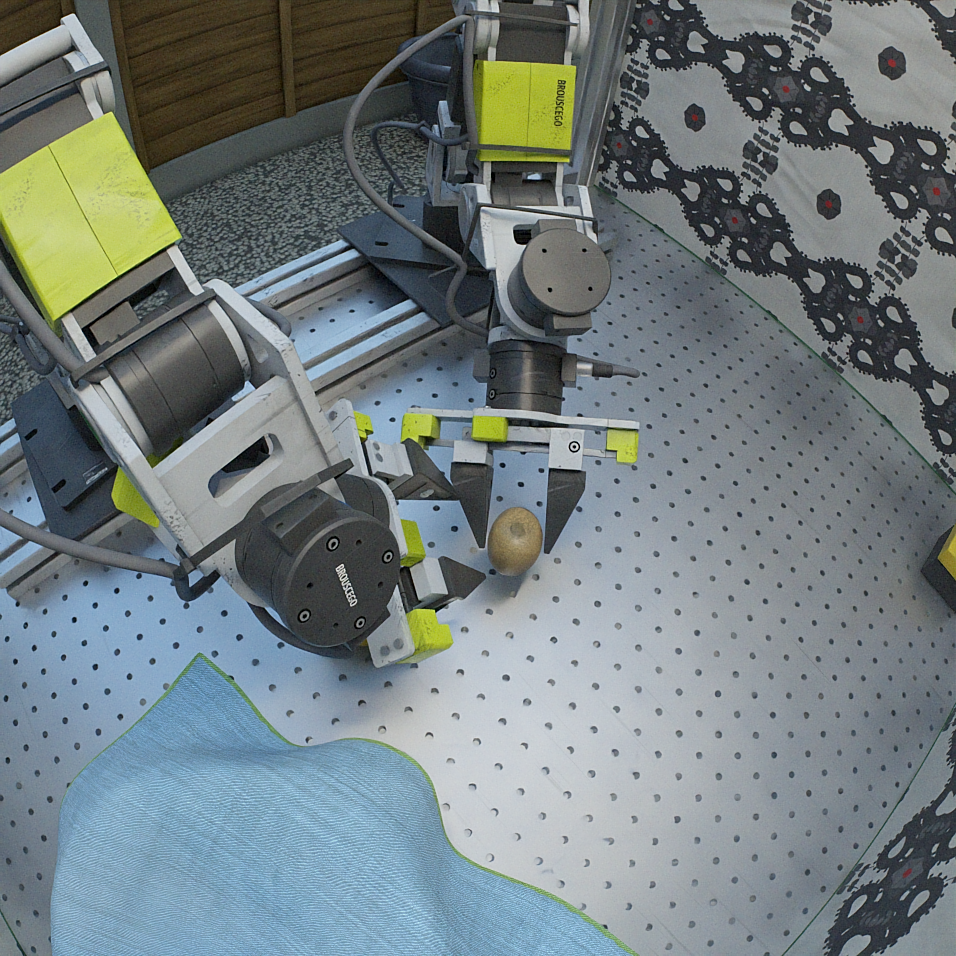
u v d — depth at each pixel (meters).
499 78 0.368
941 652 0.528
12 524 0.206
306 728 0.452
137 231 0.222
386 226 0.676
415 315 0.634
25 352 0.354
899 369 0.631
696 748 0.470
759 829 0.435
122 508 0.284
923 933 0.256
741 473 0.614
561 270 0.368
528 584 0.532
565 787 0.448
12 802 0.376
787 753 0.470
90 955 0.262
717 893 0.407
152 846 0.316
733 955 0.378
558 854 0.420
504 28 0.345
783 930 0.388
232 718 0.438
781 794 0.451
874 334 0.637
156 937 0.303
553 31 0.351
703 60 0.595
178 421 0.241
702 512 0.585
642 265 0.770
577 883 0.409
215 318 0.239
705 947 0.383
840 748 0.474
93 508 0.474
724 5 0.521
